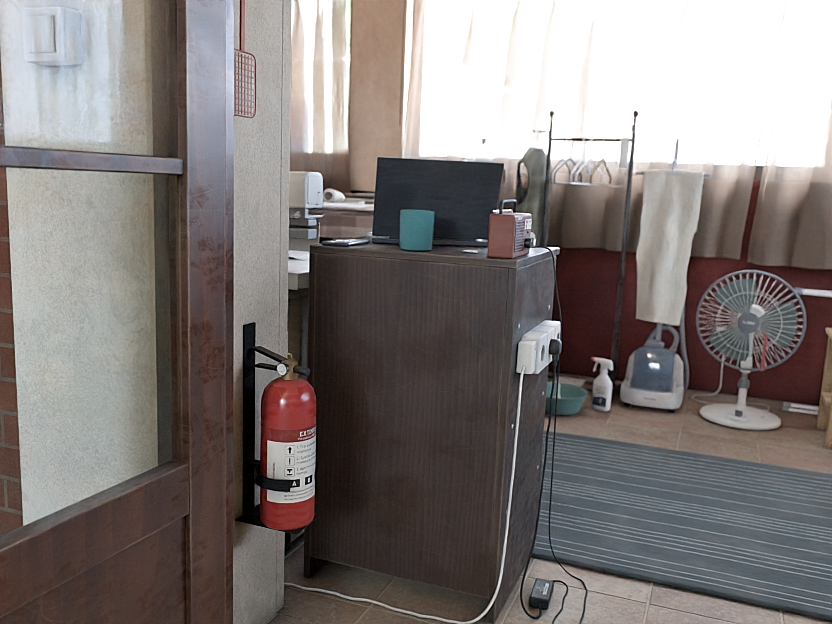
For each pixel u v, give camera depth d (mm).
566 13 3891
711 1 3648
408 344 1757
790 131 3600
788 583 2018
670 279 3544
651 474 2763
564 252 4156
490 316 1677
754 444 3170
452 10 4118
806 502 2567
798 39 3541
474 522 1761
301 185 1860
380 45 4311
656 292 3539
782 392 3862
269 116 1549
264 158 1547
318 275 1815
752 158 3677
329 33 4408
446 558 1800
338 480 1877
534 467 2040
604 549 2163
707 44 3691
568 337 4215
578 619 1816
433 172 1841
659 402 3562
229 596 1495
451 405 1740
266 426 1512
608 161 3944
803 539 2285
